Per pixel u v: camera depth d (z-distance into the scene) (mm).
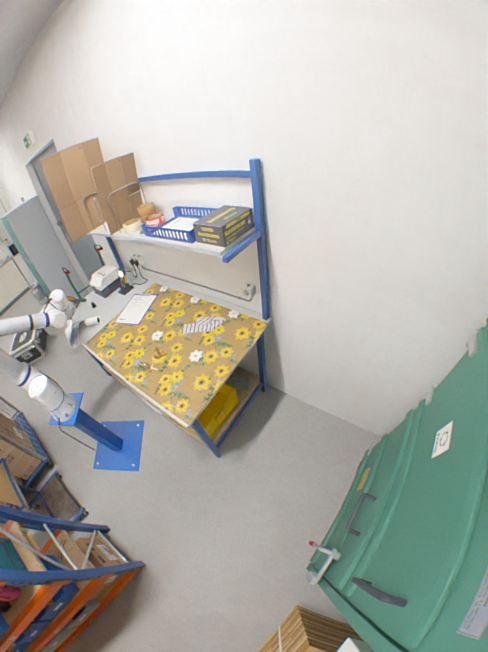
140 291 1835
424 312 864
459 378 628
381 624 254
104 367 2252
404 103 395
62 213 1143
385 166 588
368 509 888
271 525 1407
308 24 306
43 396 1115
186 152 942
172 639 841
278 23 334
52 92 858
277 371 1904
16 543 621
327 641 544
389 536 553
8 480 1082
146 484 1669
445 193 522
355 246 872
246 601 1056
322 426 1839
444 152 433
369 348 1196
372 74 372
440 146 427
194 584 1156
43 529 1093
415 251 729
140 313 1645
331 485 1531
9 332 929
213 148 867
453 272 676
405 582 316
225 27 393
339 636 618
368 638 232
